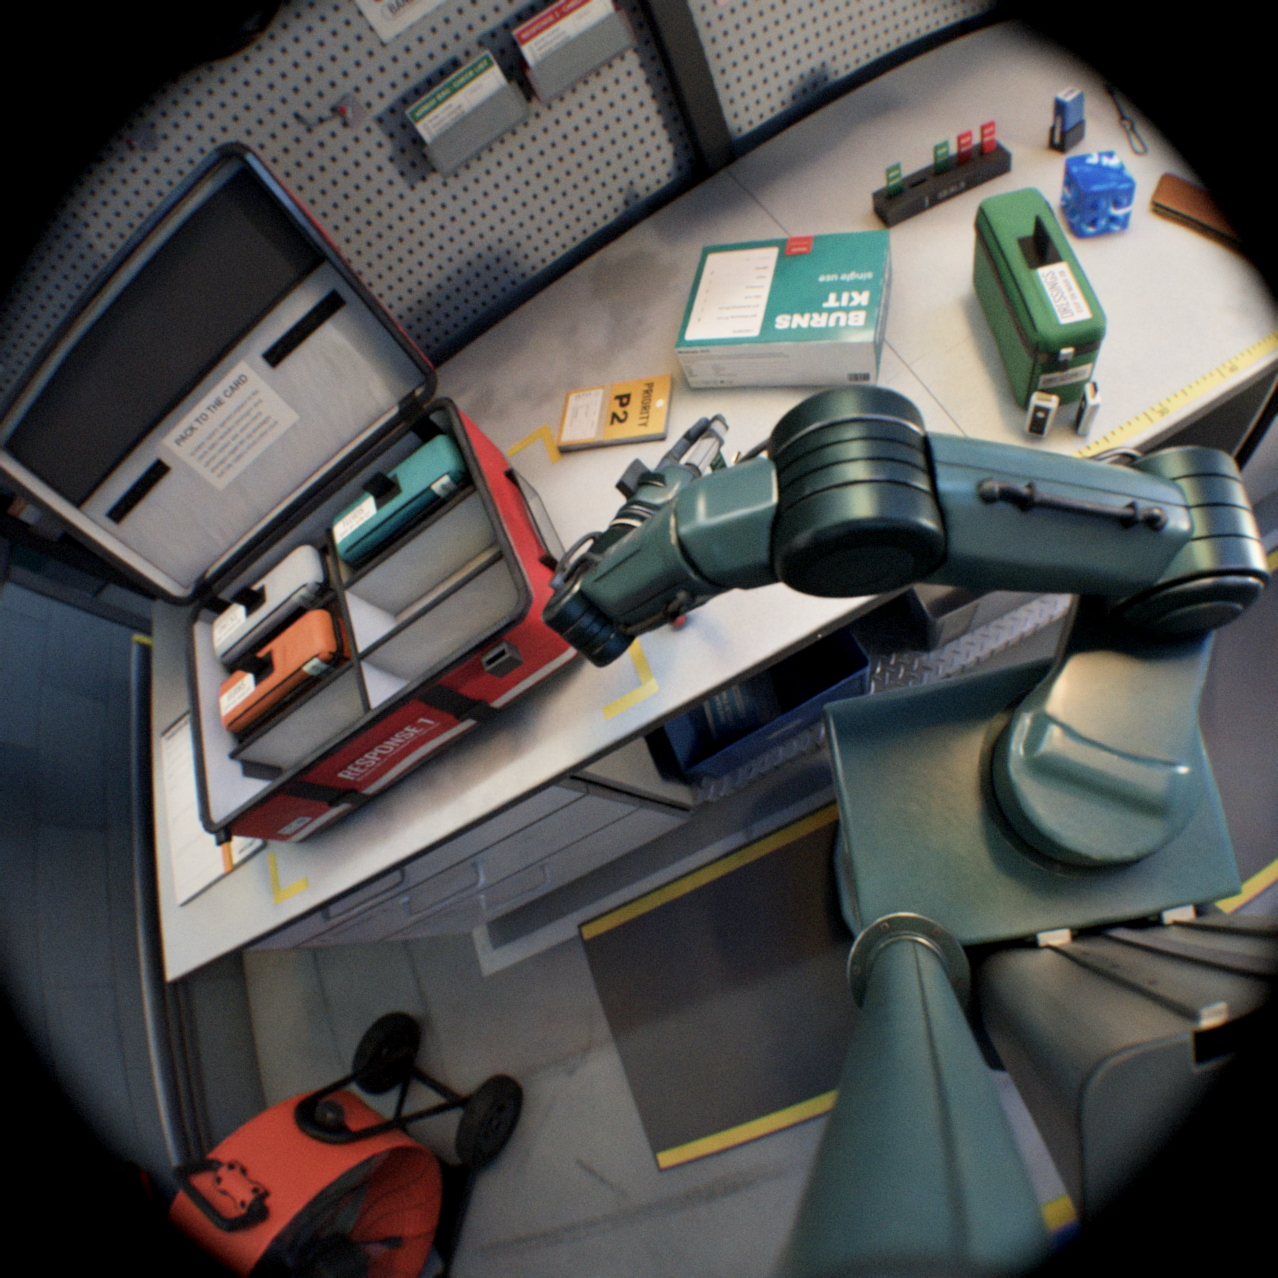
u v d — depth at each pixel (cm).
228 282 62.1
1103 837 36.9
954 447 31.5
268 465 77.0
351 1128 116.1
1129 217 61.0
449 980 165.9
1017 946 45.3
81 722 182.5
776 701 137.8
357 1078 133.9
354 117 70.6
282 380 71.0
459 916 133.4
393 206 81.8
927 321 69.2
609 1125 139.1
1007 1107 111.3
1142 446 57.4
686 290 84.8
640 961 147.9
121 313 60.3
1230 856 38.9
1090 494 32.1
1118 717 38.3
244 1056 179.0
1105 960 31.0
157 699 105.8
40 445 65.5
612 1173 135.4
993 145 69.1
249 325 65.6
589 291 92.4
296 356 69.8
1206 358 55.5
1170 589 33.7
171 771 96.5
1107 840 36.8
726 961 140.5
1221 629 119.9
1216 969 24.0
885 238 66.4
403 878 84.8
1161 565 33.4
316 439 76.7
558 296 94.8
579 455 83.2
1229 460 33.8
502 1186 143.5
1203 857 39.6
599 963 151.5
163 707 104.3
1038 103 72.2
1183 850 40.3
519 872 119.4
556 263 104.4
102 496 72.5
